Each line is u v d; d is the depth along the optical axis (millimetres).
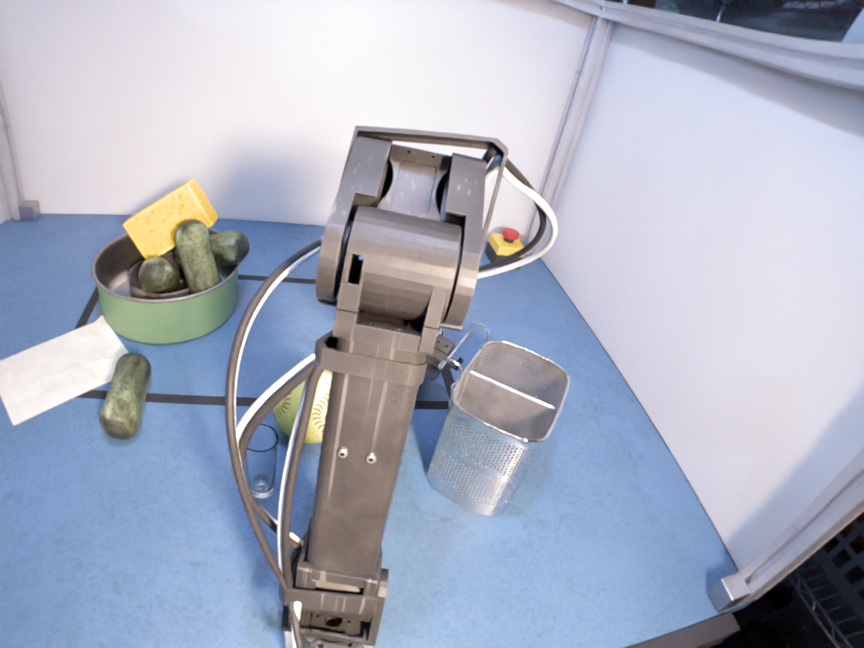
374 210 282
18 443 517
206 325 758
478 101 1039
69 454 532
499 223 1239
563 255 1157
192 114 929
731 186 667
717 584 550
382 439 312
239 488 310
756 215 622
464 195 300
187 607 436
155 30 801
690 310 760
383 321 299
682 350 774
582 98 1039
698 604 549
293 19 858
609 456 747
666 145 809
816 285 523
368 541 343
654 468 744
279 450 631
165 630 409
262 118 971
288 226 1118
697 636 512
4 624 364
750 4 1437
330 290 280
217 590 462
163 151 960
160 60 841
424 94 1009
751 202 629
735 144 651
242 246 766
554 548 596
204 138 967
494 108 1055
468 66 986
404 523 586
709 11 1635
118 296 663
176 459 578
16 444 515
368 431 310
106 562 444
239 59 883
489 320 980
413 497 620
